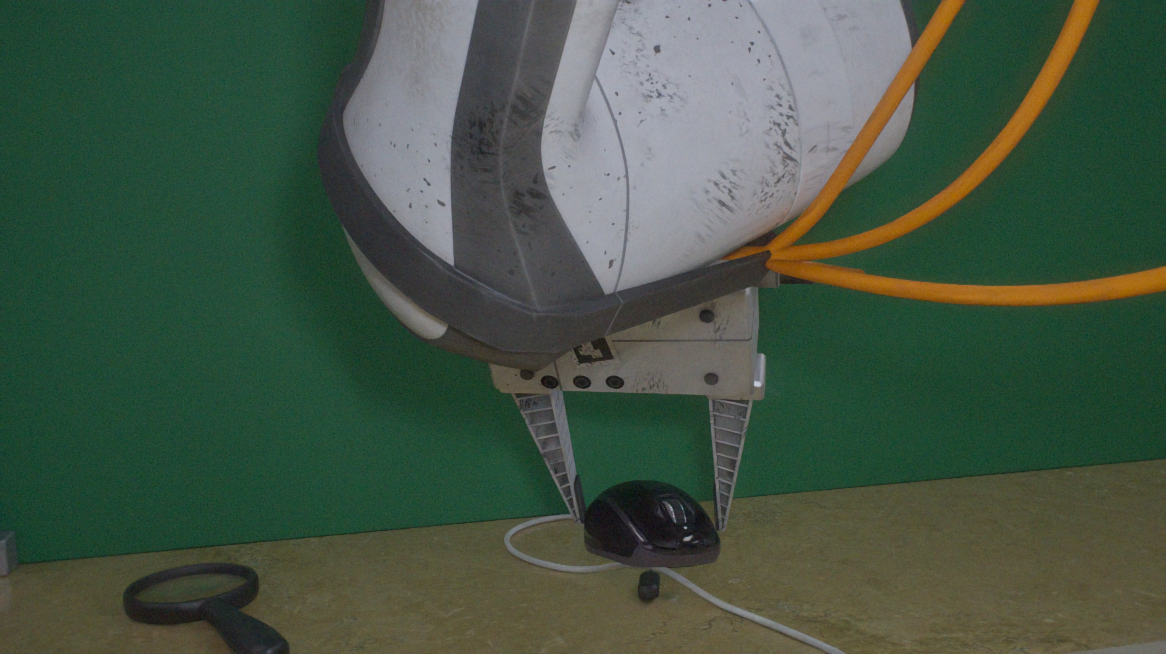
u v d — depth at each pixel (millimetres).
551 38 238
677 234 312
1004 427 1004
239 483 883
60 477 857
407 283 298
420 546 866
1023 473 1008
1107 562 777
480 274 289
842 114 325
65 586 806
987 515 891
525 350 304
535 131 260
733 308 478
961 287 292
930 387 986
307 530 898
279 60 851
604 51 297
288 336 877
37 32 817
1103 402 1020
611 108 292
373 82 287
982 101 963
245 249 863
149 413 864
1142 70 988
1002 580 750
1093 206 995
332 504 899
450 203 280
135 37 830
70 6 820
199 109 845
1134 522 860
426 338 325
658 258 314
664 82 299
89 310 847
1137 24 982
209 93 845
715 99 304
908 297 309
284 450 887
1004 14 958
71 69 825
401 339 894
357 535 899
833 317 961
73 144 831
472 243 284
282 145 859
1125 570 760
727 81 306
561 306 299
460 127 263
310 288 876
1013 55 964
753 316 499
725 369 503
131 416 862
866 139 318
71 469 858
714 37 306
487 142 260
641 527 579
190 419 870
